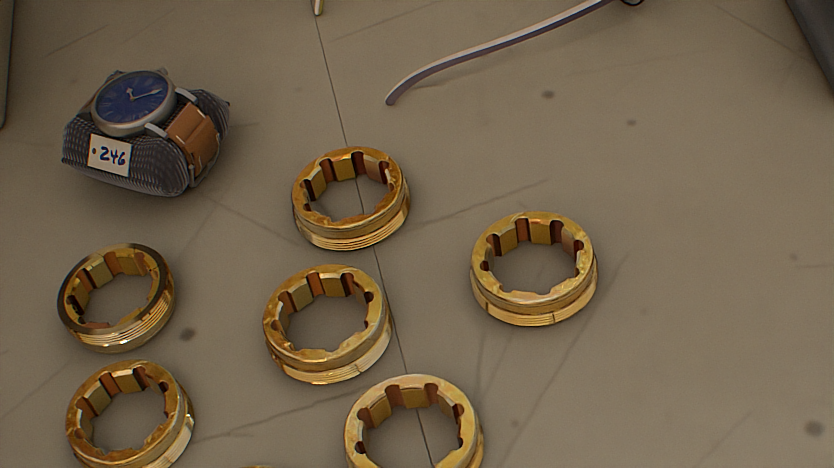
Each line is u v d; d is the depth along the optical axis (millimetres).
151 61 547
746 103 501
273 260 466
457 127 503
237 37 552
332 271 442
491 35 538
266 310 433
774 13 537
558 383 423
